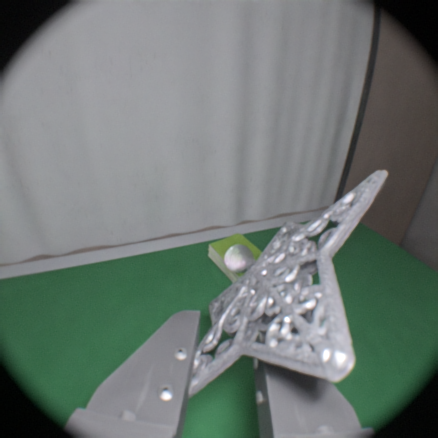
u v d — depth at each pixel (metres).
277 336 0.083
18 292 0.515
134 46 0.491
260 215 0.874
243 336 0.110
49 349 0.402
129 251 0.688
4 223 0.553
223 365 0.108
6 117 0.449
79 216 0.639
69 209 0.620
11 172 0.517
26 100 0.458
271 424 0.075
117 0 0.428
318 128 0.791
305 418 0.075
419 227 1.764
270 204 0.875
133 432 0.061
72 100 0.493
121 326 0.466
